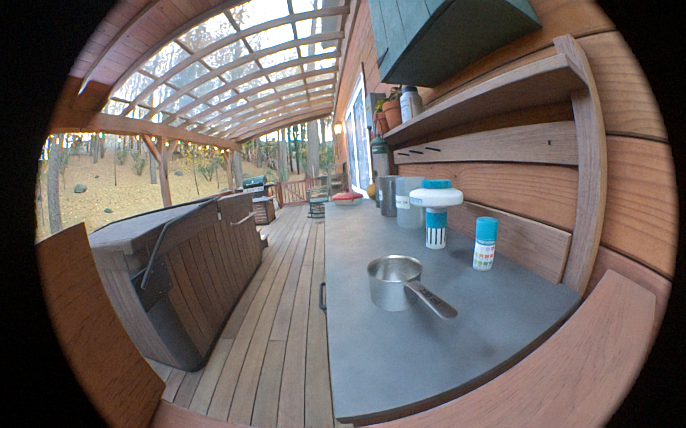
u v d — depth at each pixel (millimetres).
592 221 153
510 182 405
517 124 338
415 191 435
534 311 186
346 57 2467
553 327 153
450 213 568
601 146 120
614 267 125
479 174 523
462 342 182
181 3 496
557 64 104
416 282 238
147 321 605
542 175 301
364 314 260
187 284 938
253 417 592
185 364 713
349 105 2779
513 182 395
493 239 302
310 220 4697
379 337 214
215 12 842
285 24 1493
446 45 343
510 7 137
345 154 4091
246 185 5867
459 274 325
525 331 162
